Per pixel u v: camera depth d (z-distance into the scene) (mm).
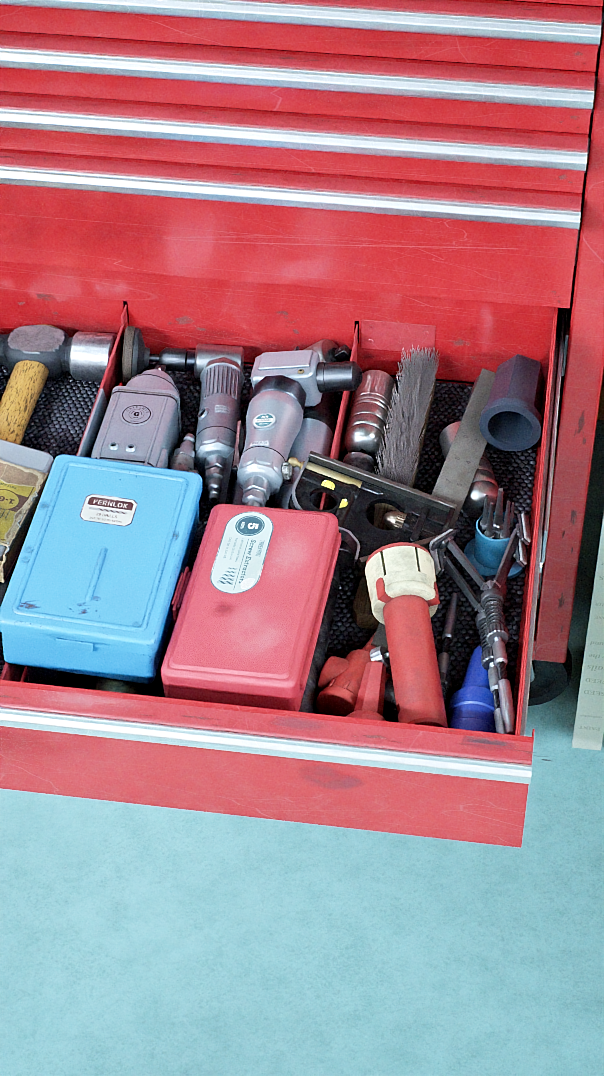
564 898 1834
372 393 1600
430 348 1641
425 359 1624
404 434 1555
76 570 1382
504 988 1765
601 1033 1732
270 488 1496
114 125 1479
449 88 1415
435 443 1607
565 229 1512
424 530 1481
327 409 1589
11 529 1459
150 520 1421
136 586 1374
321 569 1397
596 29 1367
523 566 1423
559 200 1485
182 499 1437
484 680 1375
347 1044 1726
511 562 1430
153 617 1354
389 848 1877
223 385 1604
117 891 1844
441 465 1589
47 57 1447
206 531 1433
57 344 1645
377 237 1543
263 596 1378
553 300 1561
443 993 1762
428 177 1497
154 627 1348
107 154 1526
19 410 1597
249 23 1427
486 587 1412
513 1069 1707
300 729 1257
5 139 1530
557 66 1415
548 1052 1719
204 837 1888
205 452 1555
